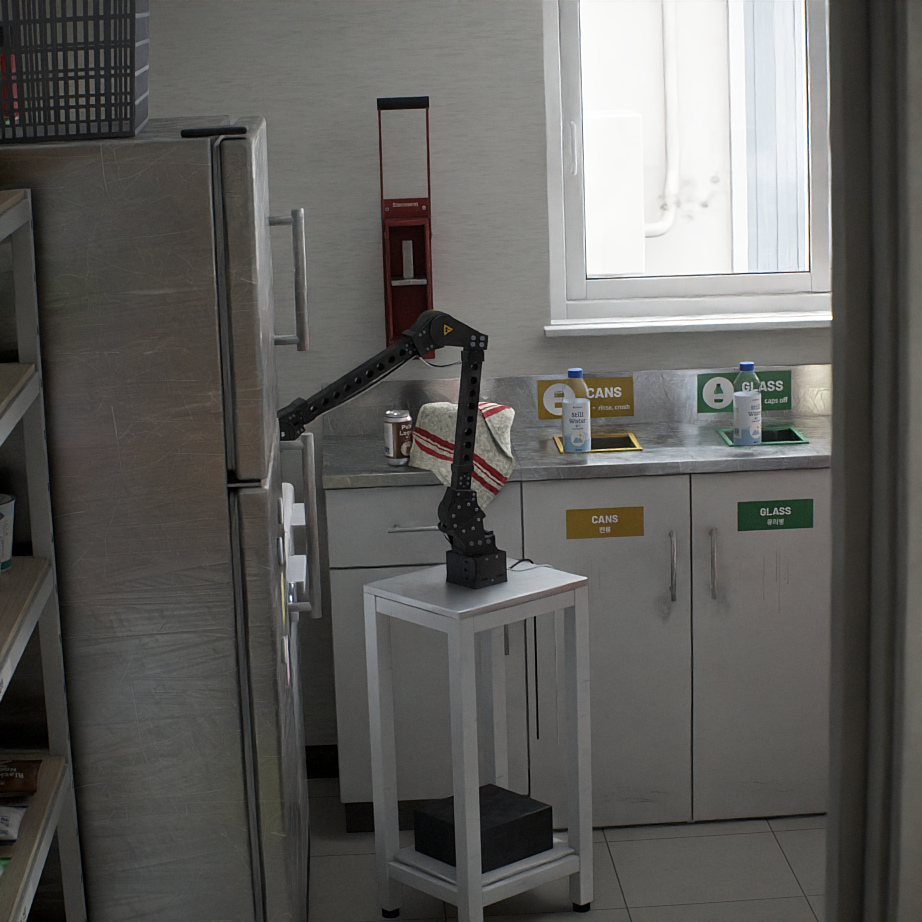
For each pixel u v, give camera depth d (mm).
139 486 3471
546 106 5522
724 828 5331
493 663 4959
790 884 4975
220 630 3526
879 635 953
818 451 5211
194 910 3622
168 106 5402
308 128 5432
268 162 5444
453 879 4701
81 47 3413
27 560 3376
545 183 5492
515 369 5584
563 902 4931
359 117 5434
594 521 5187
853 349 945
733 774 5336
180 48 5374
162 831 3590
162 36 5365
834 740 996
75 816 3492
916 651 932
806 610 5261
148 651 3526
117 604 3508
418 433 5244
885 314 917
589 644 5248
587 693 4775
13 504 3309
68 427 3445
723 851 5187
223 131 3365
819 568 5241
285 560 4078
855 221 933
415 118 5442
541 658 5249
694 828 5339
